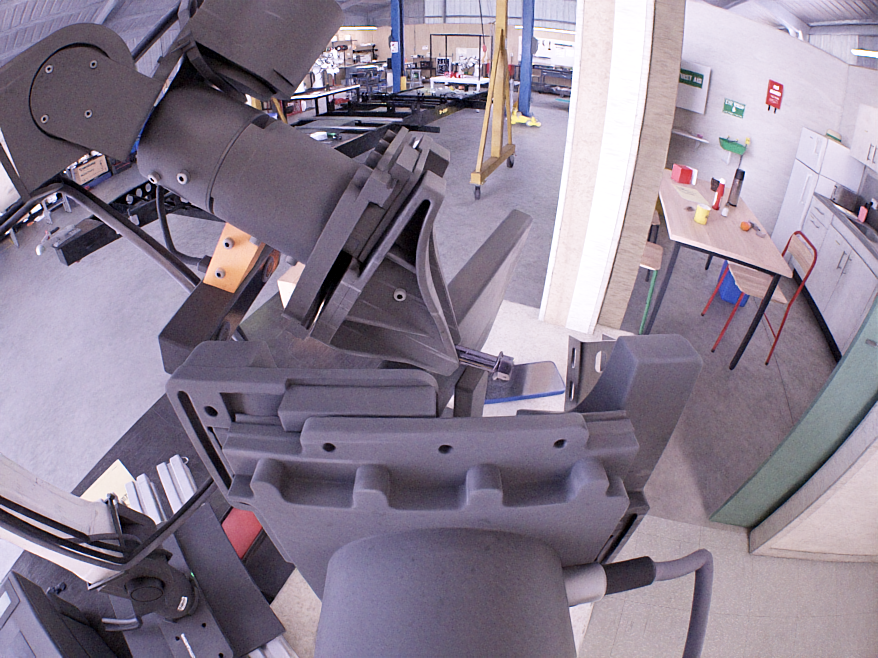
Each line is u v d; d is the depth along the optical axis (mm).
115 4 4021
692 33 2775
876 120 1486
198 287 205
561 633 57
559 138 6318
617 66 466
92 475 545
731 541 1189
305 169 162
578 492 65
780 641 753
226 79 158
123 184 5440
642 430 91
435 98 5979
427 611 56
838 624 666
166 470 460
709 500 1369
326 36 162
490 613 56
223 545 382
